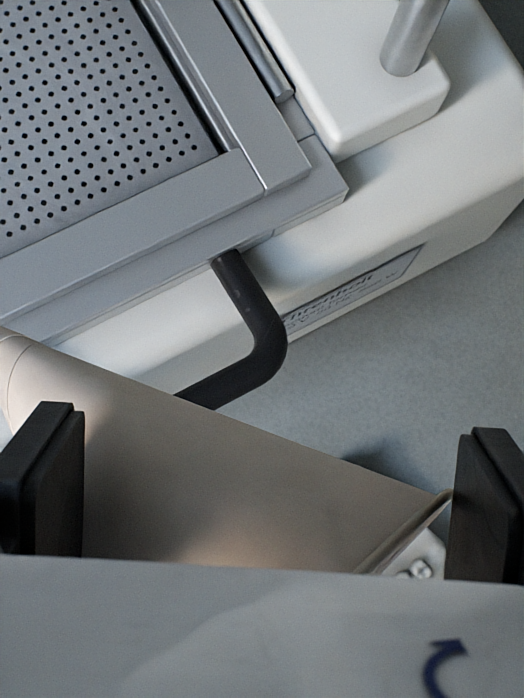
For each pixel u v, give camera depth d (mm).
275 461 175
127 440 180
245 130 343
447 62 380
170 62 368
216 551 162
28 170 345
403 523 164
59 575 98
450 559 174
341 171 366
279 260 355
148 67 359
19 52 356
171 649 82
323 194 348
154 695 74
